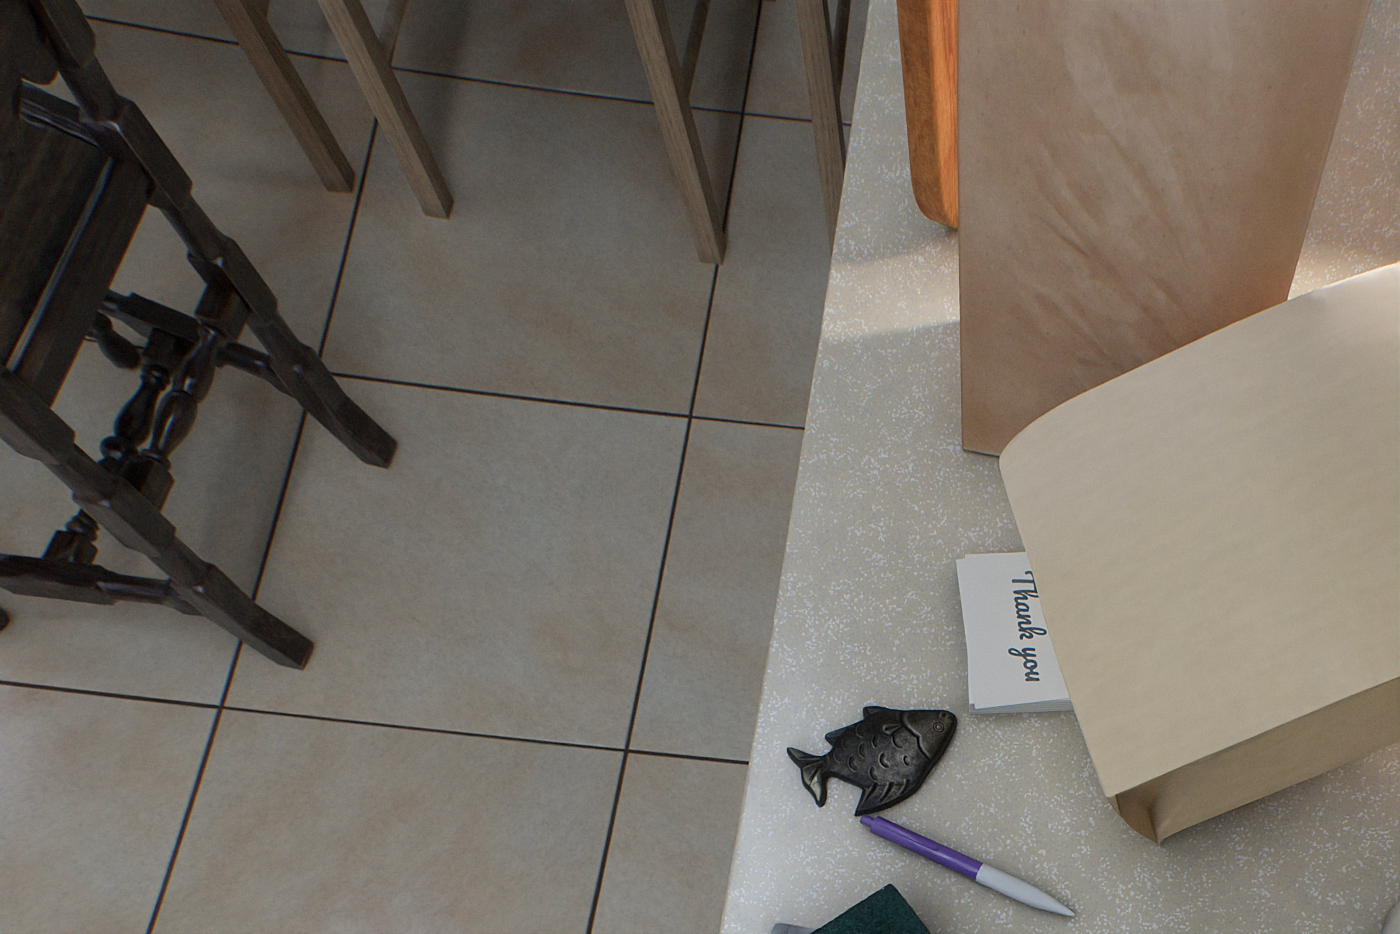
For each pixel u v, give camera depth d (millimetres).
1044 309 763
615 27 2177
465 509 1927
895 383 900
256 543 1912
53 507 1928
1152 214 697
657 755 1811
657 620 1872
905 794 805
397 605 1882
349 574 1897
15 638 1868
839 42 1892
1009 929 784
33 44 1364
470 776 1803
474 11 2184
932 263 928
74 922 1747
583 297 2033
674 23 2179
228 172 2095
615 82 2147
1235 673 674
